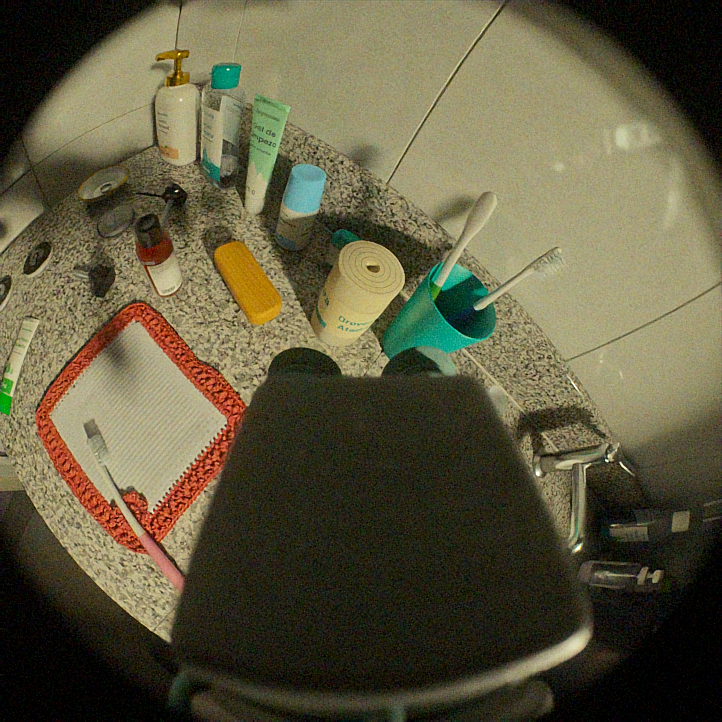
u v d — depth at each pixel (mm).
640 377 209
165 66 208
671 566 311
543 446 346
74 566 439
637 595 661
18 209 152
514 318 264
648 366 194
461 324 254
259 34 157
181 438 194
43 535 410
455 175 214
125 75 162
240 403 222
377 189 252
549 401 306
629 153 99
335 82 191
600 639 672
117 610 447
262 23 143
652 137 74
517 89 122
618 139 98
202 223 272
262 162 238
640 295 165
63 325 172
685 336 142
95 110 171
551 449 351
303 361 103
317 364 105
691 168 61
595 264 184
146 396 193
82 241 202
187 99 198
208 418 208
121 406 180
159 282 200
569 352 264
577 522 203
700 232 85
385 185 254
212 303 247
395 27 120
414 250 284
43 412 136
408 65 149
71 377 162
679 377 165
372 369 286
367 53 152
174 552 156
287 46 167
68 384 158
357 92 192
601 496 350
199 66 215
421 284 219
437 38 116
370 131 222
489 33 92
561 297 231
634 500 292
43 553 368
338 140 248
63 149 170
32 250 159
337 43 151
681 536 242
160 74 216
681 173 72
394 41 133
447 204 242
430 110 178
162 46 164
